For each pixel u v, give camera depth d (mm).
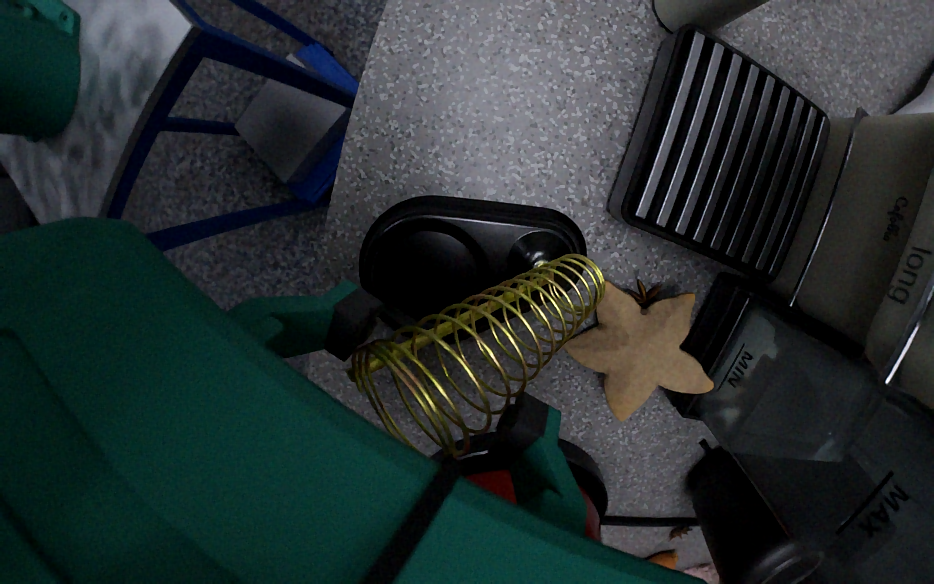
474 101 197
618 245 226
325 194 1090
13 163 236
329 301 97
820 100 184
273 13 592
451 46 185
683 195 204
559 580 54
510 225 206
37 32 155
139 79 223
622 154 206
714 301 223
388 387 264
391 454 62
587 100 196
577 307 178
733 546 198
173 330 54
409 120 201
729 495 232
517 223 206
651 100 175
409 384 87
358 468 56
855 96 179
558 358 254
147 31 207
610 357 230
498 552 55
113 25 198
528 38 183
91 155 244
